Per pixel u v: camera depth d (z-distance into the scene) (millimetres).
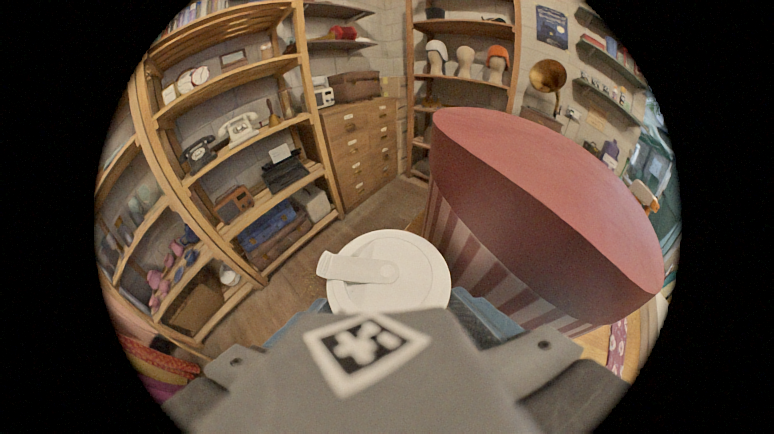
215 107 556
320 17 652
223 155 534
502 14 469
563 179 64
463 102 1336
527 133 128
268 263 1035
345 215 1529
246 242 877
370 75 1114
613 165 486
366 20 920
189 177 456
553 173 68
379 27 1064
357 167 1343
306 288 1041
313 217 1291
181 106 268
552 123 683
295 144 1185
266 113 889
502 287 91
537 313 73
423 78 1213
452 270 142
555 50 420
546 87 621
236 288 896
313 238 1352
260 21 325
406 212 1522
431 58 995
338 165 1175
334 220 1491
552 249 52
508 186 64
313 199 1237
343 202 1404
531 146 97
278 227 1018
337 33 736
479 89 1150
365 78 1101
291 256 1226
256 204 890
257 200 934
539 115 725
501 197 70
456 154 95
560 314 59
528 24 401
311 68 939
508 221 71
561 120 795
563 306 53
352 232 1384
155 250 421
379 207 1584
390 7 883
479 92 1170
